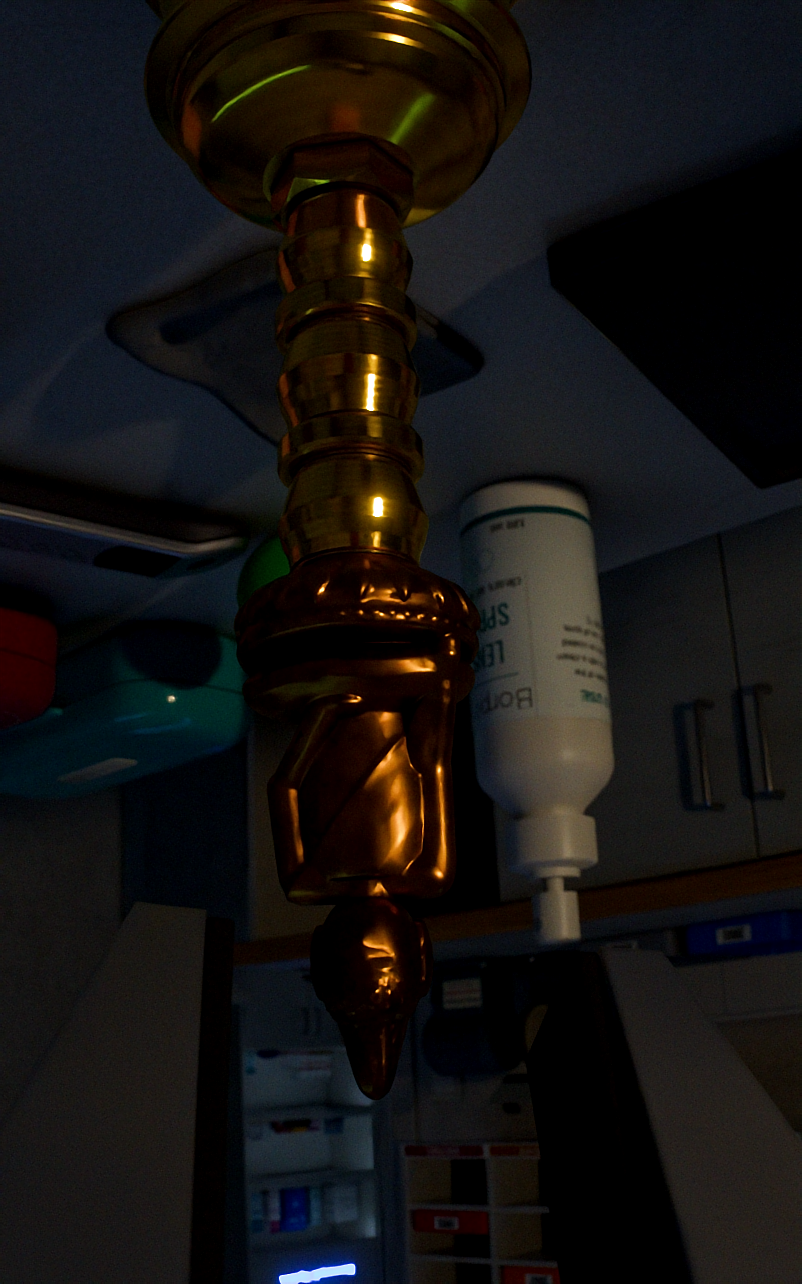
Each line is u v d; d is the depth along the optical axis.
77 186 0.263
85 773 0.571
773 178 0.263
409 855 0.143
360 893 0.142
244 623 0.149
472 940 1.834
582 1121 0.083
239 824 4.028
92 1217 0.064
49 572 0.466
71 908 3.313
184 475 0.397
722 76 0.239
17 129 0.244
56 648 0.497
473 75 0.166
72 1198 0.065
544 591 0.396
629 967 0.090
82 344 0.323
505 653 0.393
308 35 0.157
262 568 0.427
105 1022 0.076
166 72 0.172
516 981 2.380
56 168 0.257
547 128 0.254
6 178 0.259
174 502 0.415
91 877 3.381
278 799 0.147
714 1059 0.083
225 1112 0.074
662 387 0.334
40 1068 0.072
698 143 0.259
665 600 1.714
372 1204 6.889
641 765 1.686
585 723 0.386
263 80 0.160
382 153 0.169
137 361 0.333
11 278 0.293
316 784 0.146
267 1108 6.943
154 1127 0.070
